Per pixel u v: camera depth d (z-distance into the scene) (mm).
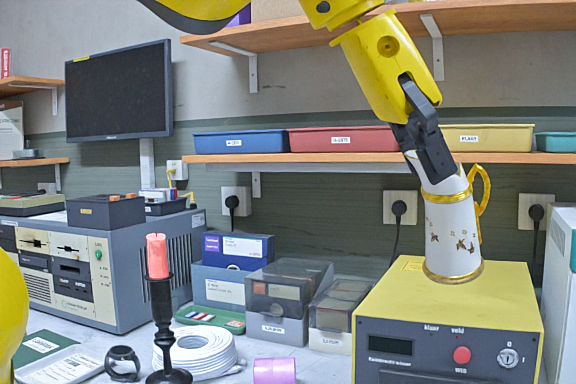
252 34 1030
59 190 1680
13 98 1791
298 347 967
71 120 1499
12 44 1771
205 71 1346
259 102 1279
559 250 732
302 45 1169
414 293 797
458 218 462
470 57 1029
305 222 1257
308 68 1207
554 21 851
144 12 1428
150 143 1439
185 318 1086
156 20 1409
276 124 1264
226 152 1077
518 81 987
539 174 989
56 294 1103
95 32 1534
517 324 626
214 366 818
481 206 481
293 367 761
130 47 1351
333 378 826
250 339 1014
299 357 919
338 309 929
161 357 821
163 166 1450
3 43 1803
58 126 1665
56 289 1101
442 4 817
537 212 941
